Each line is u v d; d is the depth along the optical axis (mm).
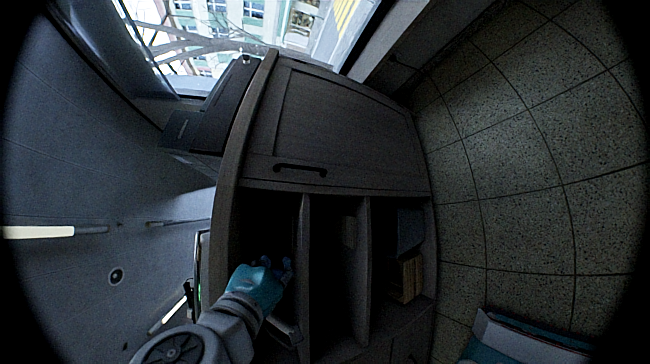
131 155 699
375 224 698
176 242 1389
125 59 301
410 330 282
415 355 248
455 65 460
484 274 280
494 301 206
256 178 271
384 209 738
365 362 199
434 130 610
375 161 438
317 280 630
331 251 530
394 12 362
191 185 1889
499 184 309
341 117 437
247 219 371
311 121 382
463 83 438
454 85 484
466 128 446
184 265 1482
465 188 439
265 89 345
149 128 883
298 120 366
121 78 384
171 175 1355
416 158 563
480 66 346
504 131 295
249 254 396
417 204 586
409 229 459
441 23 352
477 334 165
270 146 304
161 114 845
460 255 394
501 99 292
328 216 567
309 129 371
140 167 823
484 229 334
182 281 1332
